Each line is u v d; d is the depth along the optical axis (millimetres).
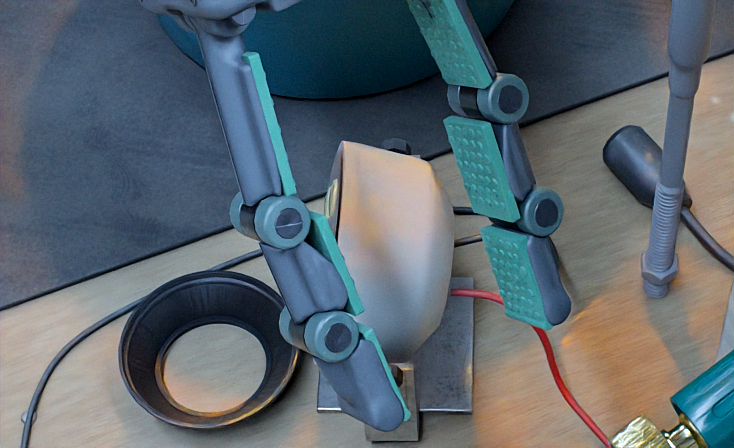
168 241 785
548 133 815
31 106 840
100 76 848
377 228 652
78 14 876
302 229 501
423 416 726
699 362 733
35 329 764
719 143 805
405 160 682
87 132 827
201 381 743
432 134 813
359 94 825
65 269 778
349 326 514
